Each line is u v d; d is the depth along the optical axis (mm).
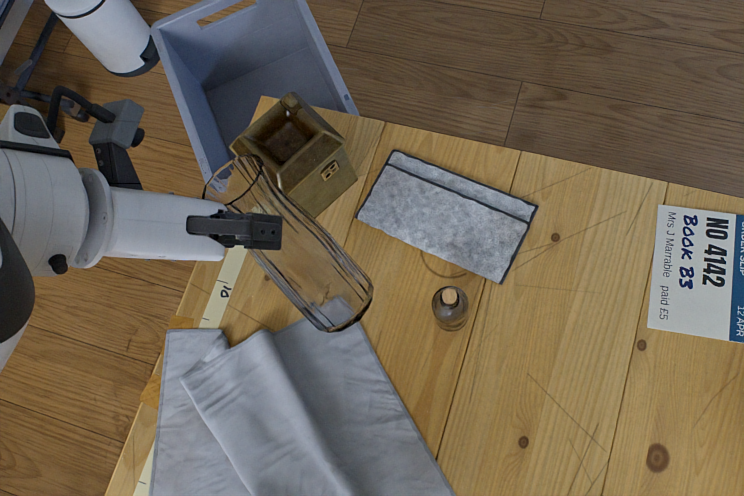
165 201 486
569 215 772
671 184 765
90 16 1614
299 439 739
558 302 744
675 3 1661
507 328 744
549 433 706
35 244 423
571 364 723
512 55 1686
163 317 1618
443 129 1654
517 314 747
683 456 680
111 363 1603
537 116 1627
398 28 1759
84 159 1785
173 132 1768
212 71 1451
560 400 714
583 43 1666
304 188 739
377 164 827
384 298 776
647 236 751
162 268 1657
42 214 420
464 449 714
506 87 1662
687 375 702
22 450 1572
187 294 814
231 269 814
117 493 755
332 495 719
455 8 1752
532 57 1676
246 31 1382
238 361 772
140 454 764
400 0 1784
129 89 1830
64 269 438
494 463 705
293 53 1499
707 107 1569
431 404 733
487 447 711
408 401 737
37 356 1637
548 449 701
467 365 739
